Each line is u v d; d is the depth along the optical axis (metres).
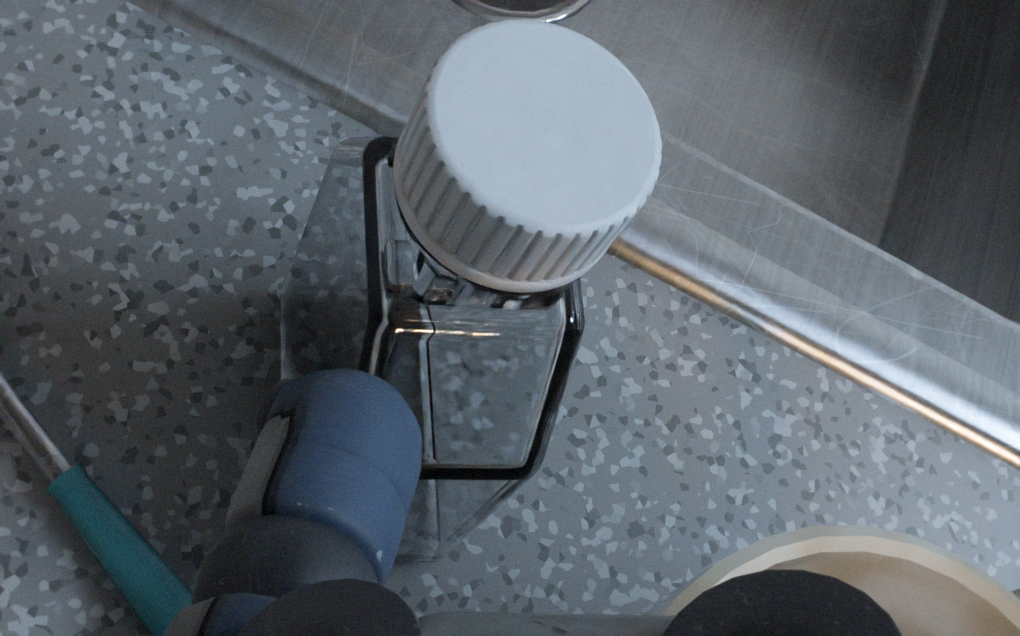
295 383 0.142
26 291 0.252
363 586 0.101
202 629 0.115
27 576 0.232
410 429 0.141
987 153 0.495
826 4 0.595
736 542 0.280
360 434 0.134
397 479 0.136
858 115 0.574
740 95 0.557
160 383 0.253
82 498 0.230
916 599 0.193
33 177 0.261
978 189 0.487
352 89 0.289
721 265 0.302
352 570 0.124
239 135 0.280
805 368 0.303
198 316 0.261
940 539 0.297
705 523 0.279
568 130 0.161
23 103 0.267
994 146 0.493
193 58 0.284
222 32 0.285
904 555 0.183
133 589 0.227
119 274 0.259
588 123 0.163
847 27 0.594
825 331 0.304
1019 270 0.429
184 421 0.252
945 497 0.302
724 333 0.300
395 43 0.299
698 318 0.299
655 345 0.292
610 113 0.164
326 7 0.297
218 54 0.286
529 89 0.162
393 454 0.136
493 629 0.096
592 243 0.160
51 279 0.254
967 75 0.551
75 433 0.244
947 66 0.577
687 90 0.548
